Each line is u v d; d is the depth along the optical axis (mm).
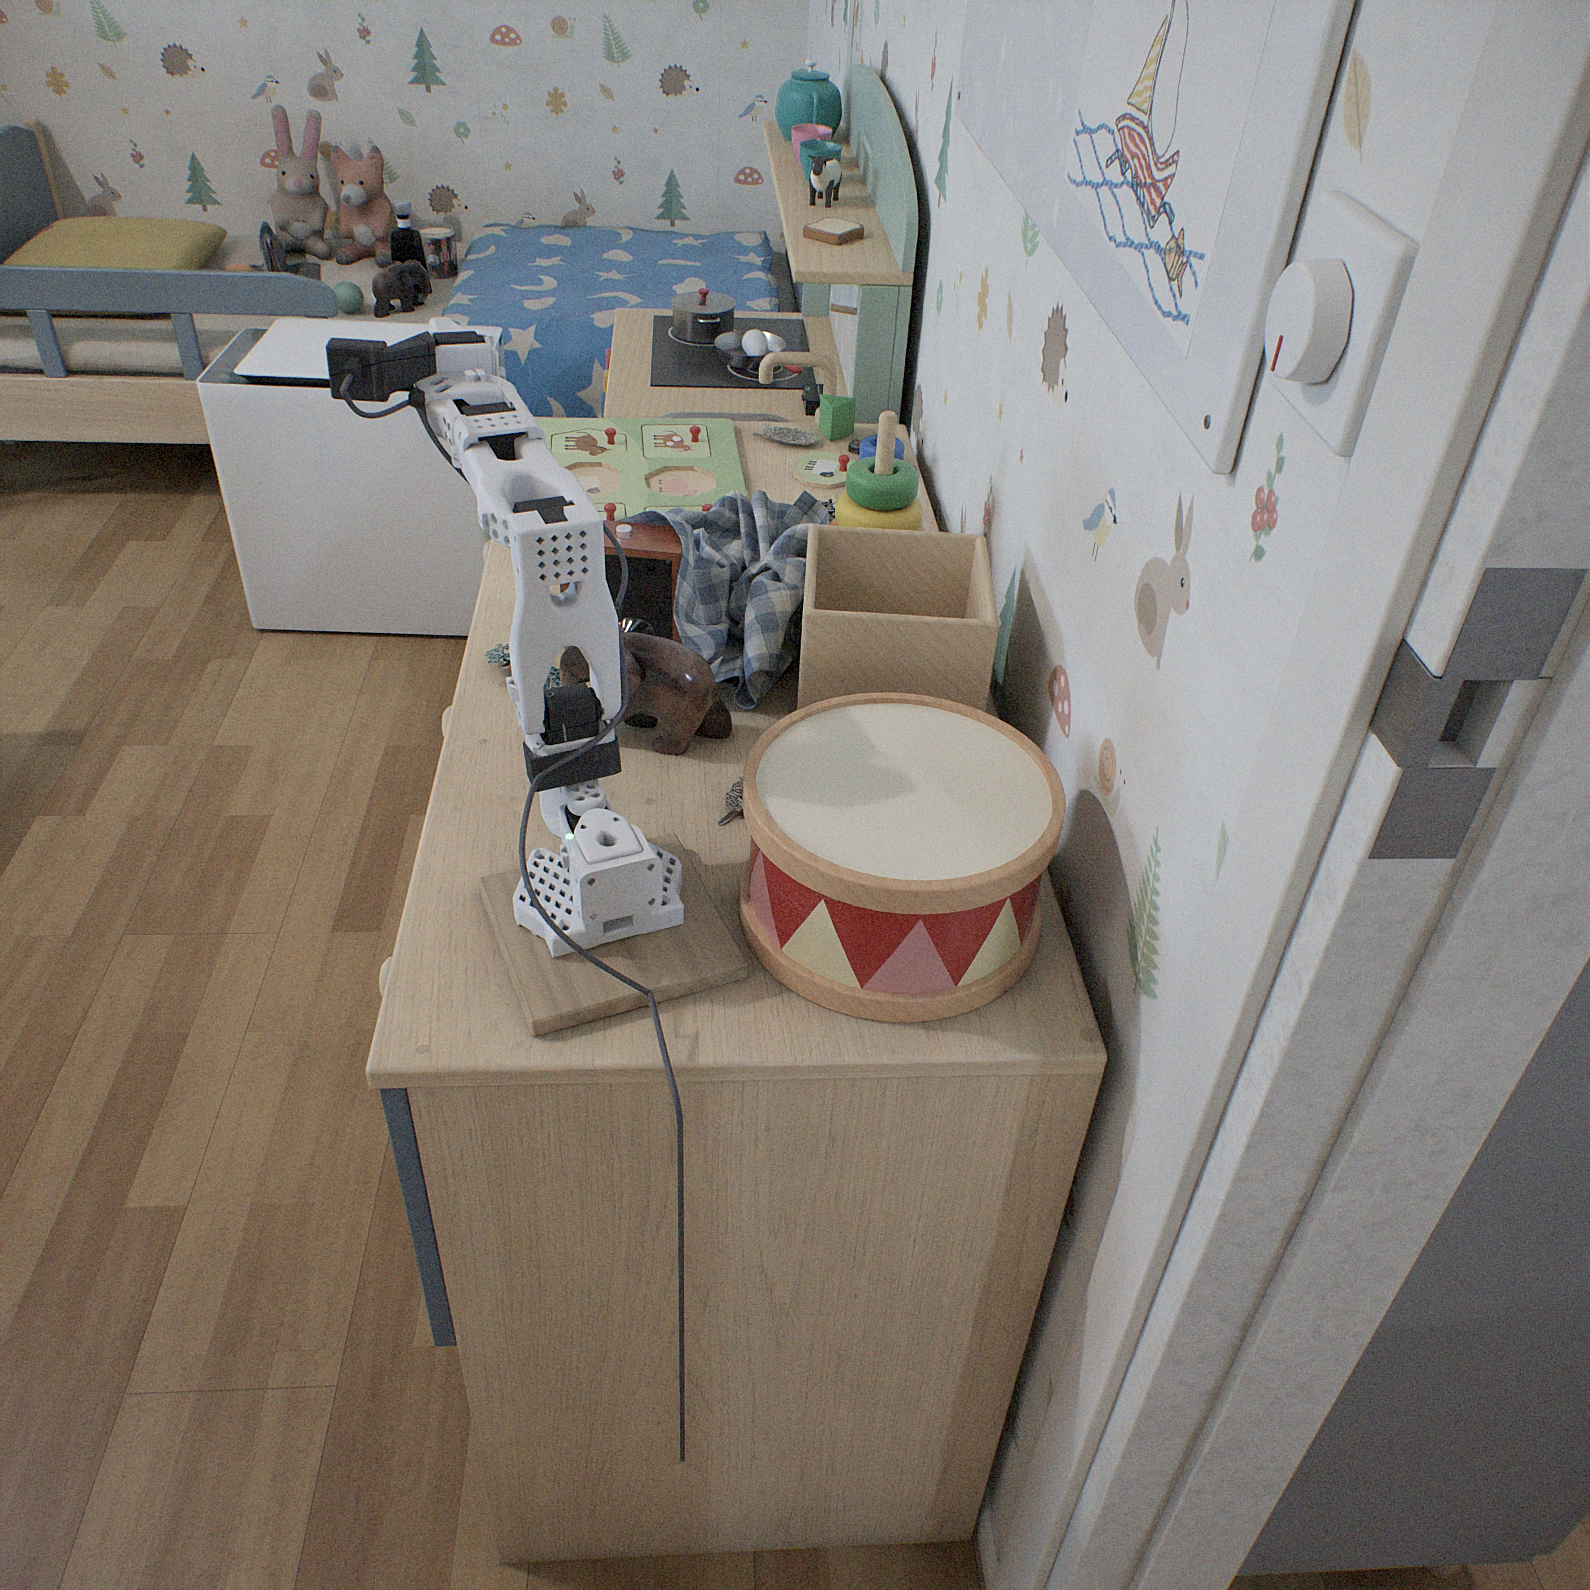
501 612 1183
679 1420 1053
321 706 2194
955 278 1345
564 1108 815
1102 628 874
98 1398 1284
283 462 2161
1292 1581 1207
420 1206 869
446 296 2809
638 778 1005
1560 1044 720
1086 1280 913
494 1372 992
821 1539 1199
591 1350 983
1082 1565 935
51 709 2151
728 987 842
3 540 2571
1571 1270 861
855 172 1837
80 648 2292
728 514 1220
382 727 2156
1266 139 598
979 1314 988
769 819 801
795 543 1158
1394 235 501
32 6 2813
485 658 1124
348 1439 1265
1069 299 947
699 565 1144
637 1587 1177
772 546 1151
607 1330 968
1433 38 486
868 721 893
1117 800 845
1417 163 497
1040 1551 987
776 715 1079
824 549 1072
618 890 811
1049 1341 1006
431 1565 1183
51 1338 1329
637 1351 988
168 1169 1488
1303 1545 1093
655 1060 793
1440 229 461
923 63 1521
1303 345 530
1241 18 624
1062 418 965
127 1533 1191
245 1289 1380
